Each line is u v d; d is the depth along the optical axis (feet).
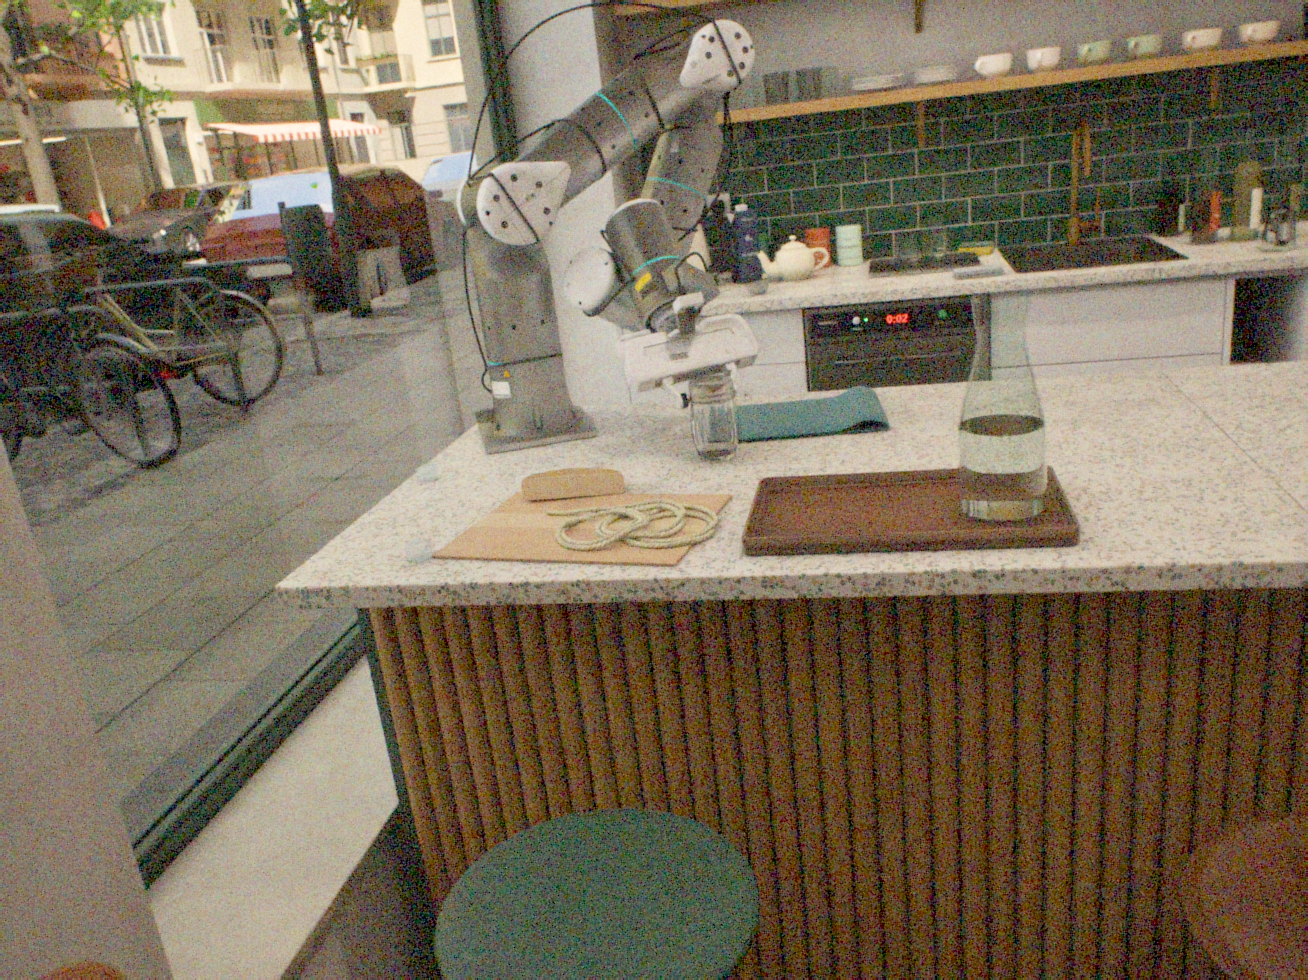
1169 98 10.165
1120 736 4.325
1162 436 4.784
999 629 4.270
